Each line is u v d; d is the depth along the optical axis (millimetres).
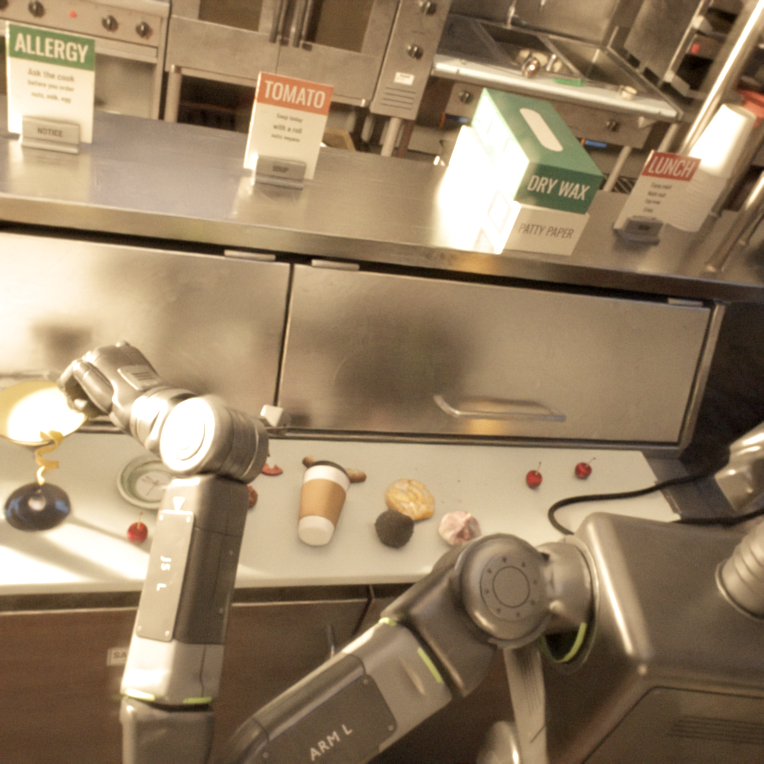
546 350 1280
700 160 1312
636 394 1358
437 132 4085
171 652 593
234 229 1069
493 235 1236
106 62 3455
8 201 977
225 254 1080
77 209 1003
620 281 1282
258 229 1077
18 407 875
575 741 696
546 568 704
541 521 1192
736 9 3377
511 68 3198
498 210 1224
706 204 1428
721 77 1362
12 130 1072
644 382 1356
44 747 1239
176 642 595
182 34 2713
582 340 1295
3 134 1077
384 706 635
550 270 1235
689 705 652
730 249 1329
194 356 1109
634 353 1333
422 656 651
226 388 1136
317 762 608
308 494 1047
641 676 626
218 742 1353
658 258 1334
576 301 1271
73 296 1038
